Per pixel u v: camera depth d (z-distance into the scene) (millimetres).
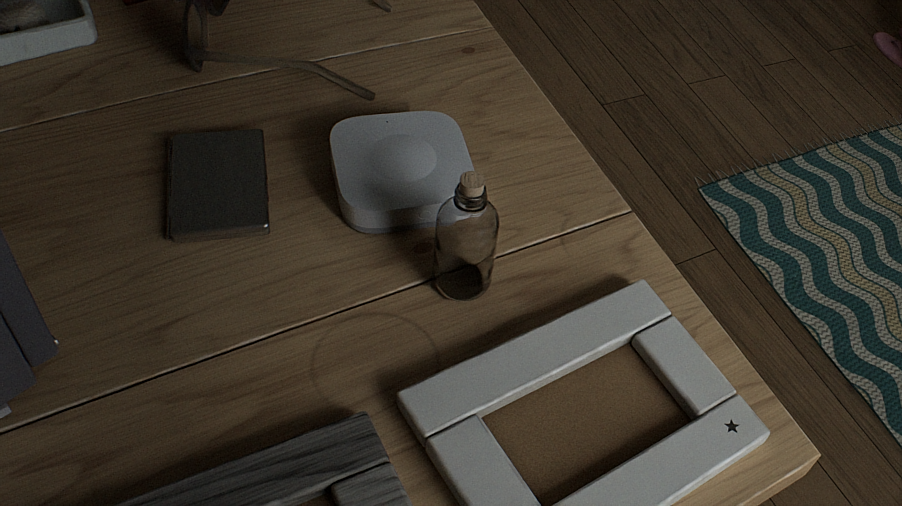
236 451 455
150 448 438
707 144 1920
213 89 612
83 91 569
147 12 638
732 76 2114
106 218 514
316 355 509
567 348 555
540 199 650
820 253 1808
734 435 554
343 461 458
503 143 675
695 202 1790
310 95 640
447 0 767
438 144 618
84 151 539
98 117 560
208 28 649
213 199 540
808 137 2054
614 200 675
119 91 581
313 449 456
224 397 472
